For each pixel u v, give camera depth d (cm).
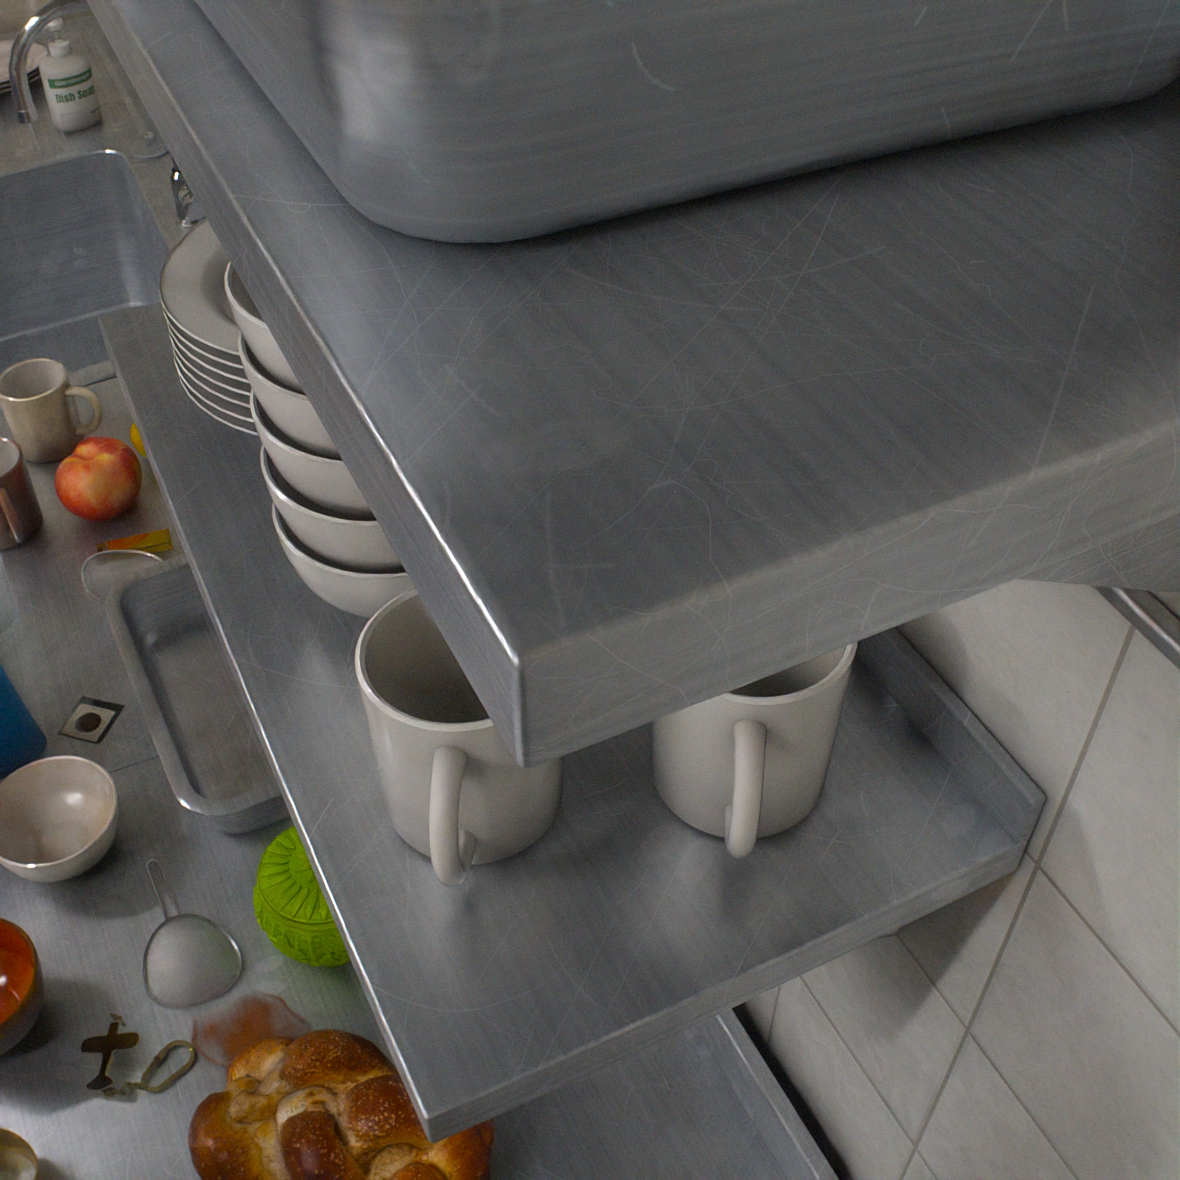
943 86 28.1
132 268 224.2
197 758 121.1
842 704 54.3
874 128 28.1
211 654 130.4
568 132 24.7
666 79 24.8
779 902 55.1
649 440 22.2
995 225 27.4
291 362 27.4
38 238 214.5
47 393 146.4
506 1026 51.2
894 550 21.0
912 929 70.2
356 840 57.4
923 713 60.8
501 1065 50.0
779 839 57.4
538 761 20.3
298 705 62.9
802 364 23.7
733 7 24.2
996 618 54.8
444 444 22.1
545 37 23.0
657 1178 93.6
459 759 50.3
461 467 21.7
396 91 23.4
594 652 19.2
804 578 20.4
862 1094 83.2
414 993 52.2
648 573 19.9
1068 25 28.4
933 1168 76.8
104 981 104.8
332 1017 102.8
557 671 19.1
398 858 56.8
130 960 106.2
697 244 26.7
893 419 22.6
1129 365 23.8
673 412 22.7
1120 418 22.6
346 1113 90.7
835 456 21.9
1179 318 25.0
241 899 110.5
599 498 21.1
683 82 25.0
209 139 30.4
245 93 32.3
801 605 20.8
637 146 25.6
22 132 217.9
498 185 25.0
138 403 80.2
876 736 61.5
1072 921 56.2
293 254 26.6
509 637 19.0
